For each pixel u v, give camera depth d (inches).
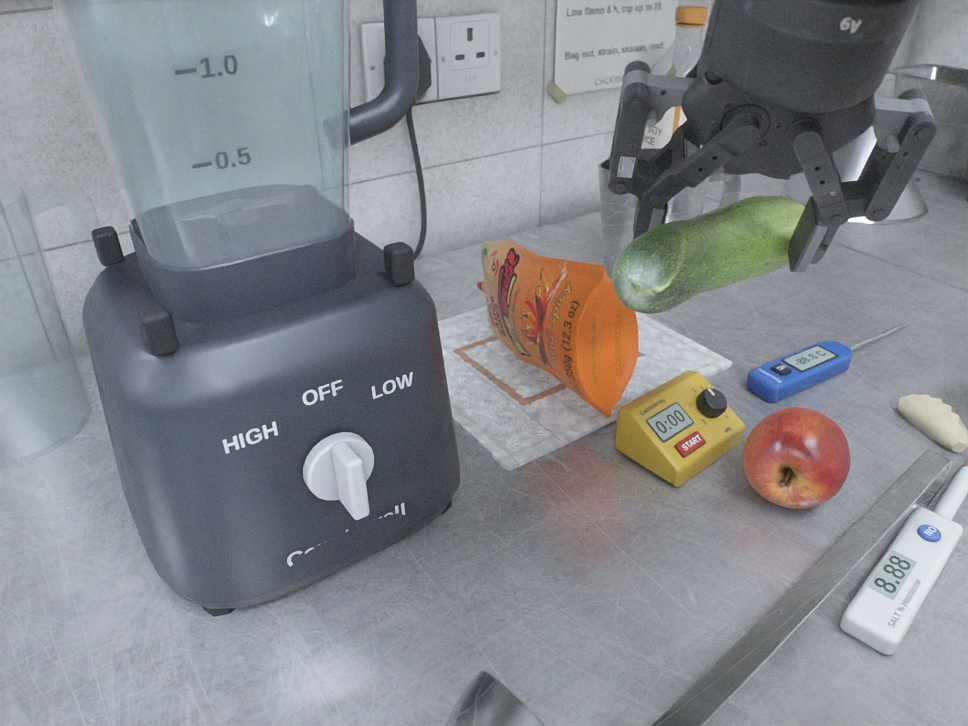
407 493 17.43
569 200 39.04
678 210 29.29
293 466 15.24
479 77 32.17
